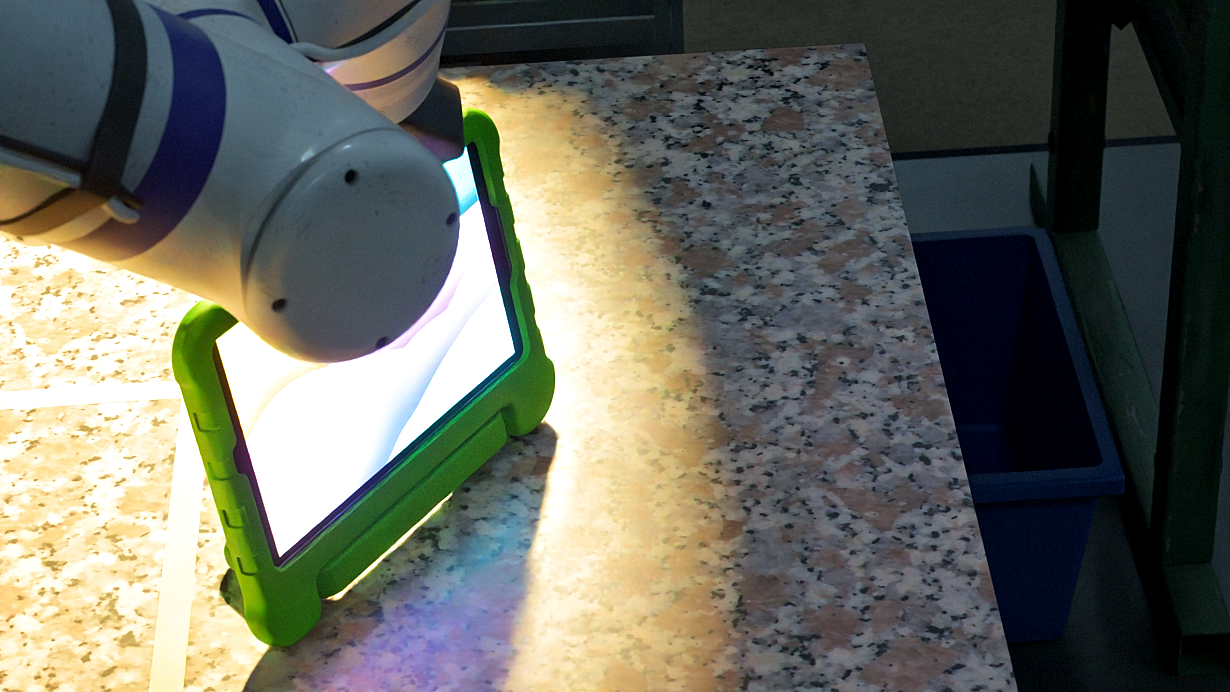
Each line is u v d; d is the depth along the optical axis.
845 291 1.857
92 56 1.051
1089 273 3.109
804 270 1.878
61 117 1.044
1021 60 3.563
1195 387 2.599
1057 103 3.095
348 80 1.348
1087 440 2.633
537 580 1.640
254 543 1.555
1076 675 2.675
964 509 1.675
